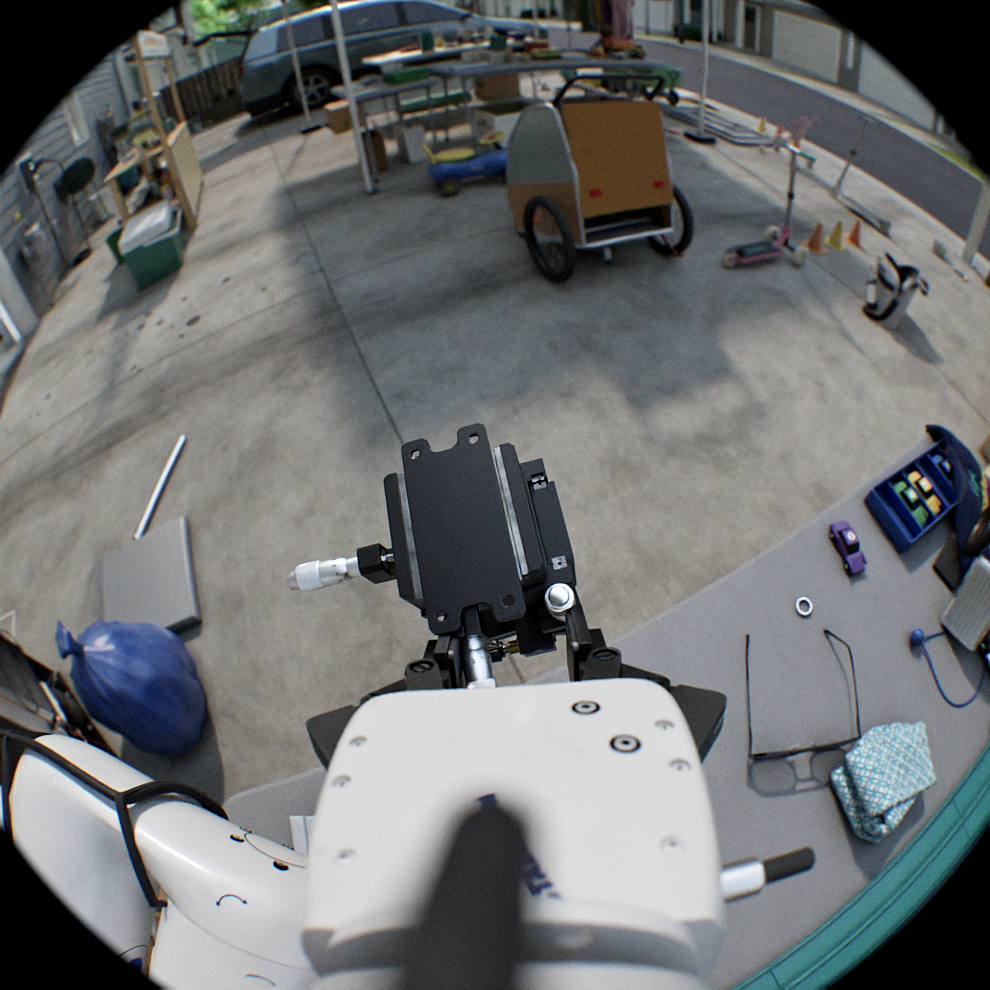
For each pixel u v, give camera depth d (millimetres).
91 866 132
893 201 3107
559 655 1294
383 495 1611
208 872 139
